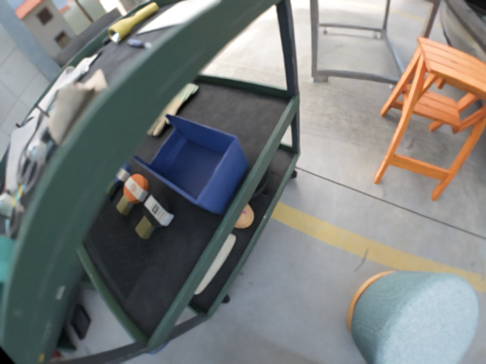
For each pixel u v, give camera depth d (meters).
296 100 0.515
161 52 0.138
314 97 1.228
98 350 0.528
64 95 0.141
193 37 0.160
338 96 1.187
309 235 0.797
